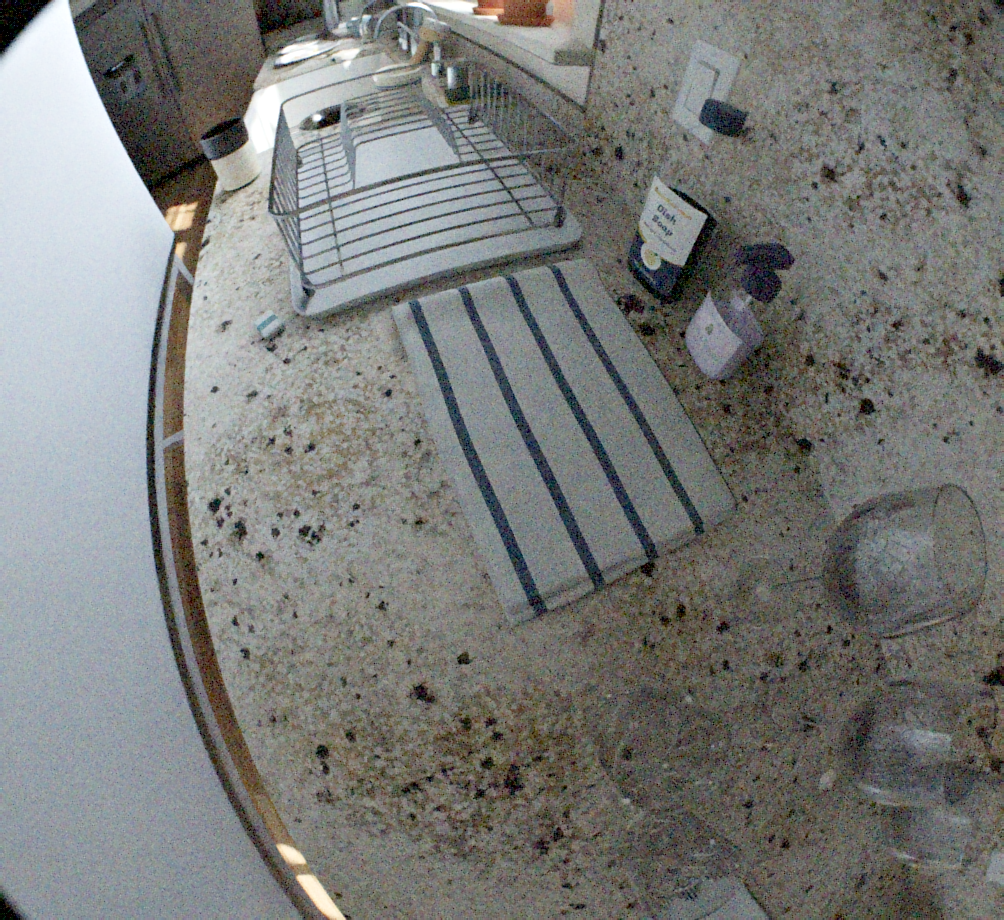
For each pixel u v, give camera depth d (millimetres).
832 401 326
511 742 286
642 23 266
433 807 262
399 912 218
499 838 256
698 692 306
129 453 375
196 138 1763
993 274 125
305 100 915
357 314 406
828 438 346
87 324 303
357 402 372
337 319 403
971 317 158
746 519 358
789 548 351
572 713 297
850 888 211
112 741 186
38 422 211
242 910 180
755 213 316
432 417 363
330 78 877
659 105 339
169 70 1055
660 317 428
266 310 405
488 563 331
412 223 412
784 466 379
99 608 249
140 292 439
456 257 434
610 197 502
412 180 489
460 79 610
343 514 337
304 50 861
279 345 389
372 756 273
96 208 289
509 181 494
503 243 446
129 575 316
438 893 230
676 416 382
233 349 386
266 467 345
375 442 360
